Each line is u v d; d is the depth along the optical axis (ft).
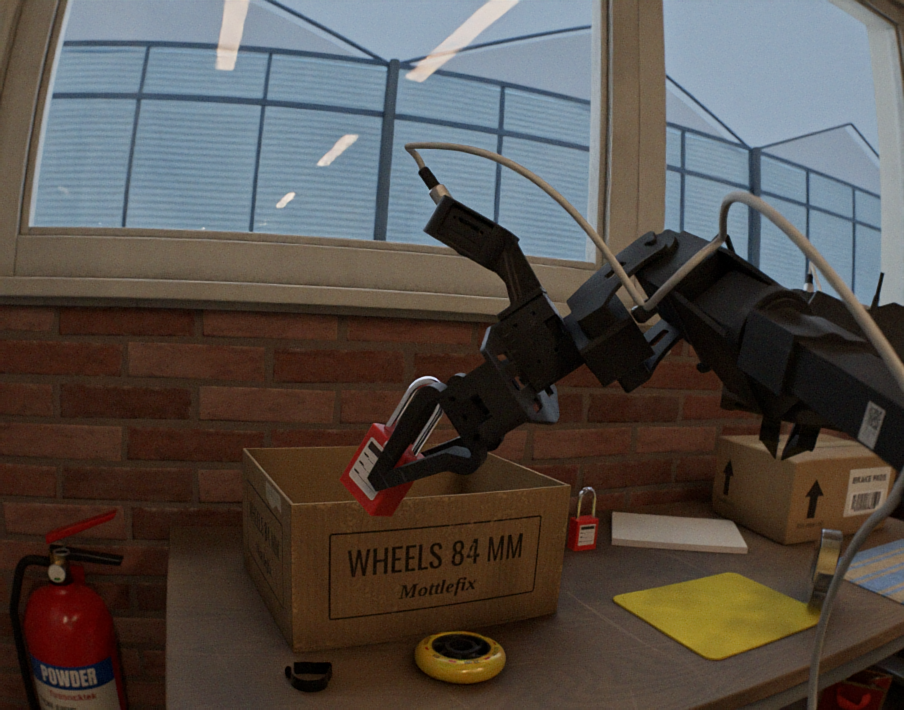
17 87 2.768
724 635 2.189
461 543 2.213
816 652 0.857
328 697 1.749
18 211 2.874
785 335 0.831
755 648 2.084
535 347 1.287
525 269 1.319
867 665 2.187
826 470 3.226
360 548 2.054
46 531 2.990
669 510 3.894
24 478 2.928
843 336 0.849
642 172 4.107
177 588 2.352
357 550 2.050
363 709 1.705
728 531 3.367
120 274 3.113
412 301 3.447
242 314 3.270
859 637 2.077
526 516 2.317
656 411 4.204
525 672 1.972
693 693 1.812
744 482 3.566
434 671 1.873
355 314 3.468
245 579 2.532
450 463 1.251
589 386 4.008
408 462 1.365
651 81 4.075
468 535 2.222
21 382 2.897
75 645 2.579
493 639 2.199
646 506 3.974
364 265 3.558
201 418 3.244
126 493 3.139
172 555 2.674
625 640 2.200
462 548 2.217
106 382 3.063
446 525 2.180
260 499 2.332
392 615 2.127
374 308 3.510
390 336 3.555
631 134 4.054
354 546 2.044
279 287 3.205
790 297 0.944
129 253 3.118
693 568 2.914
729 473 3.715
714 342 1.044
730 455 3.723
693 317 1.062
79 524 2.739
